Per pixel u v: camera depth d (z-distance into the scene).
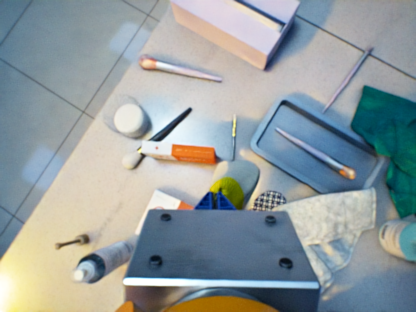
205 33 0.672
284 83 0.666
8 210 1.611
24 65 1.722
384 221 0.613
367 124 0.639
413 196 0.607
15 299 0.640
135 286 0.139
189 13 0.631
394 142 0.604
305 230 0.595
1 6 1.784
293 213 0.599
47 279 0.641
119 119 0.629
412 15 0.669
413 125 0.629
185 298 0.138
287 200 0.632
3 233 1.596
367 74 0.657
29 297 0.638
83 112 1.660
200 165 0.653
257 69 0.675
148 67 0.673
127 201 0.653
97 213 0.653
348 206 0.581
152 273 0.143
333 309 0.597
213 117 0.666
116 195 0.656
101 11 1.738
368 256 0.606
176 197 0.647
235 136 0.657
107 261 0.500
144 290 0.139
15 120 1.679
